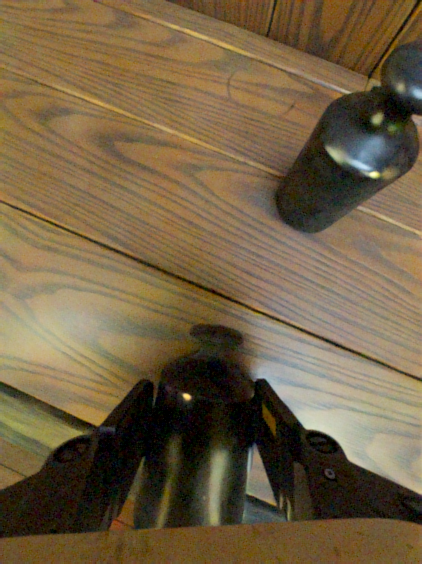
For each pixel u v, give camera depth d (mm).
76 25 165
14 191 135
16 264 127
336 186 91
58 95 151
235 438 72
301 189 109
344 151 80
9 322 120
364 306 133
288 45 175
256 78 163
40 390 114
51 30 163
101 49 162
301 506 53
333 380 123
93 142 145
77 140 145
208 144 150
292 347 126
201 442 68
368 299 134
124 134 148
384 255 140
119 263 130
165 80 159
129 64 160
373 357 128
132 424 69
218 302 128
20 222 132
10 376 115
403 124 74
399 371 137
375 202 148
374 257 139
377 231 143
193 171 145
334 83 167
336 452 53
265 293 131
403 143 77
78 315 123
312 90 164
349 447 117
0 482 470
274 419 68
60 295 124
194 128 152
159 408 79
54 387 115
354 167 81
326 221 121
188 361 92
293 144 153
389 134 75
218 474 67
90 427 115
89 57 159
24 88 151
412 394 124
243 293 130
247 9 165
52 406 117
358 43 158
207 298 129
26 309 122
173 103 155
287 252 137
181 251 133
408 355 128
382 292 135
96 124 148
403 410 122
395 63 61
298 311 130
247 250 136
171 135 150
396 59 61
